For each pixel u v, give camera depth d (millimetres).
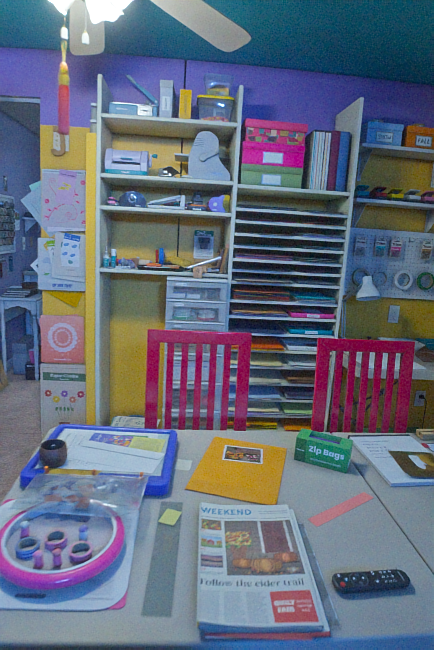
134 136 2432
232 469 1157
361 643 671
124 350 2688
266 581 751
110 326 2650
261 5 1746
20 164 4128
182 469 1146
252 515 932
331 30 1920
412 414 2929
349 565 829
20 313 4165
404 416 1500
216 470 1147
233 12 1818
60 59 2319
